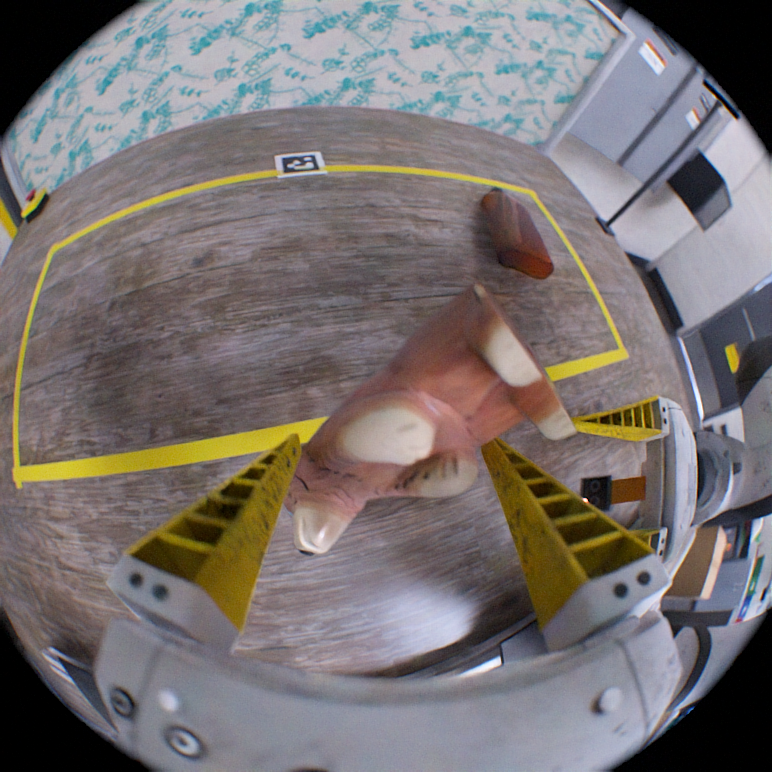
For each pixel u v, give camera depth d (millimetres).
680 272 1764
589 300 445
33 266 220
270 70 344
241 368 276
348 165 413
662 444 144
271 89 400
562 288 431
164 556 59
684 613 652
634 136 545
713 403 1622
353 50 342
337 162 411
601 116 507
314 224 352
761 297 748
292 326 302
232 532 67
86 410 215
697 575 704
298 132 431
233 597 58
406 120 535
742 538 729
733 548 793
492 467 117
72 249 256
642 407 144
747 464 97
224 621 50
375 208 386
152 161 344
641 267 2180
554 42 247
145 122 314
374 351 313
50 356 210
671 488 126
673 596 796
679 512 114
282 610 212
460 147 532
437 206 419
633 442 372
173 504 219
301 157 400
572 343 393
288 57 322
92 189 296
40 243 233
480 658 202
